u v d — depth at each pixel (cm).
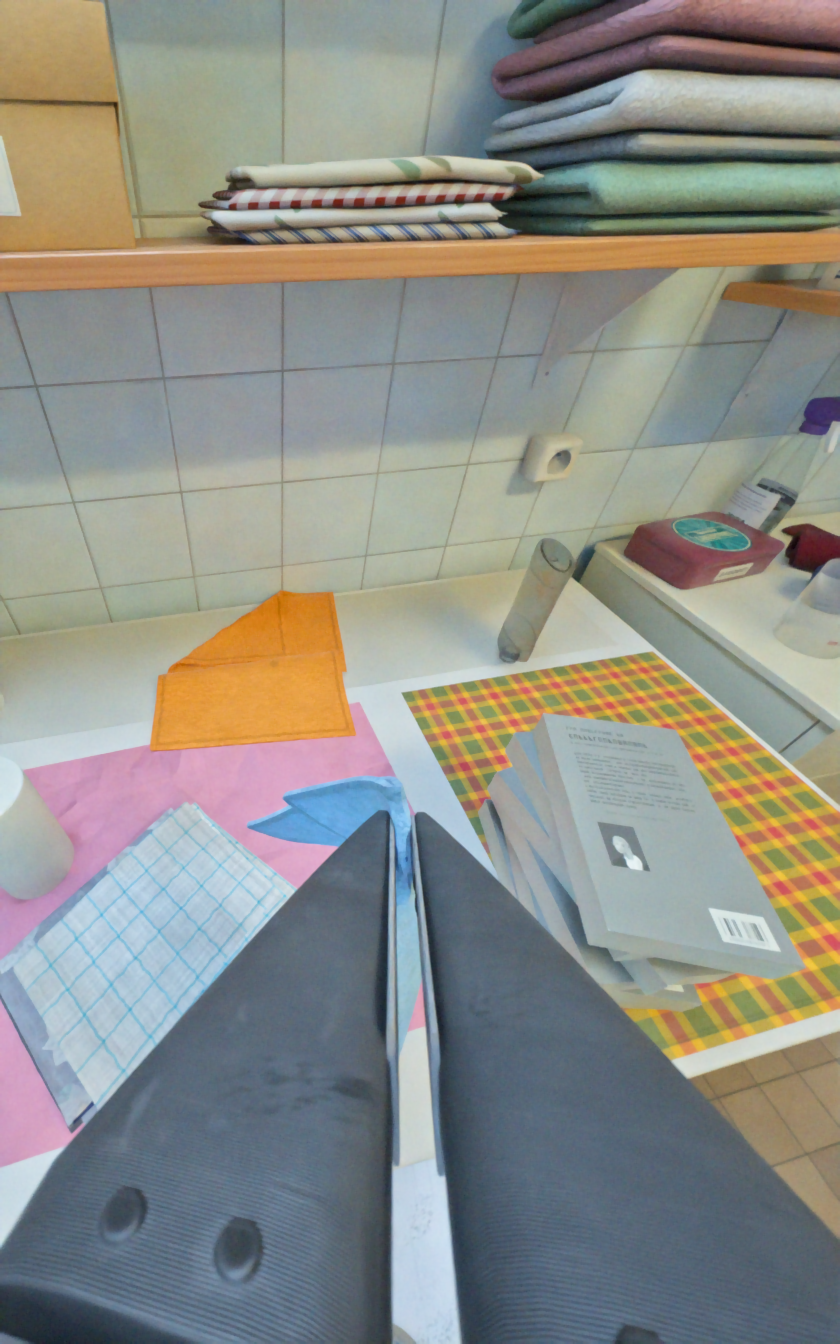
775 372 72.4
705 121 35.4
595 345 67.3
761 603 75.7
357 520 78.9
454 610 81.4
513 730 62.5
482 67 46.8
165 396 60.8
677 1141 5.3
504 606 82.1
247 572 81.5
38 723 64.3
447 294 59.4
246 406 63.5
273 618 78.9
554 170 41.2
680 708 65.0
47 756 60.5
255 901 46.3
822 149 38.6
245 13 41.7
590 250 37.2
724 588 78.8
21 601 76.5
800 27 33.0
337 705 65.7
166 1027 39.2
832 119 36.8
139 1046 38.3
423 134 49.2
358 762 59.2
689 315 67.1
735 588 78.8
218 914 45.4
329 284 56.2
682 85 33.4
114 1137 5.6
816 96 35.6
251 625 77.1
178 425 63.4
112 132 30.4
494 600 83.3
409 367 64.3
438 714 64.7
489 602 82.9
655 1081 6.0
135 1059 37.7
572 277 60.4
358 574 86.6
